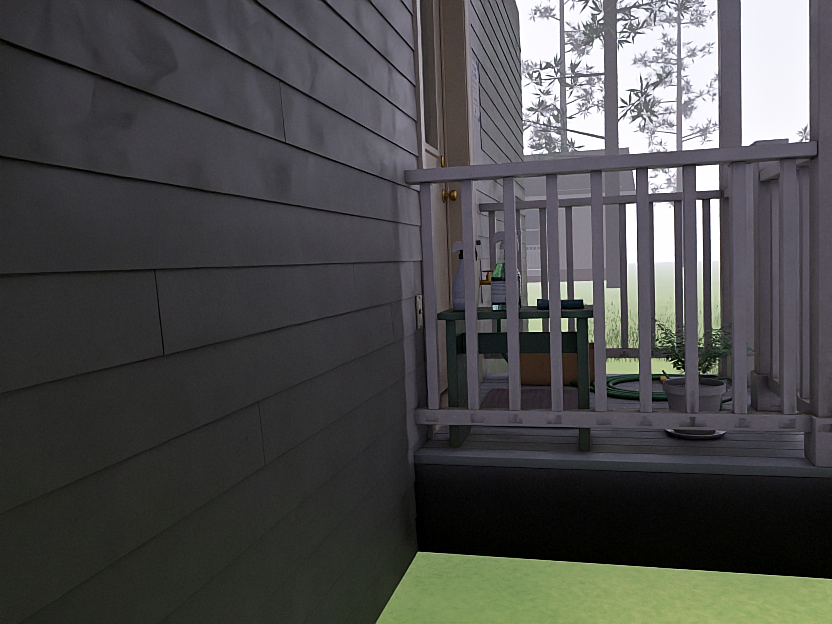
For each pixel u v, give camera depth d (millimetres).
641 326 2078
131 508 882
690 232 2025
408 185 2234
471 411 2221
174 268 989
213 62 1100
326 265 1551
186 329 1007
